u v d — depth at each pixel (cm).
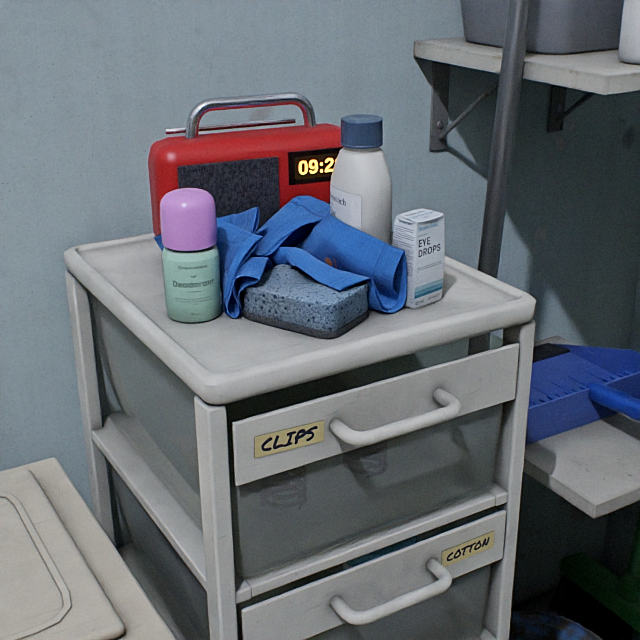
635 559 140.1
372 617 80.2
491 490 90.2
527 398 86.5
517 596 156.9
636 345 148.7
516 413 86.6
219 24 99.0
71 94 93.8
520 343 84.0
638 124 134.8
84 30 92.4
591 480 105.1
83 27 92.2
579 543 160.7
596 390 113.6
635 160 136.9
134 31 94.8
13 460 103.6
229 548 74.8
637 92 132.7
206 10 97.8
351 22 106.7
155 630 73.1
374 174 82.3
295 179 92.7
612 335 147.2
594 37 100.5
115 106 96.4
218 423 70.3
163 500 89.1
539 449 111.2
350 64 108.4
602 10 99.4
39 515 85.1
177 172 88.3
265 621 79.0
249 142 90.6
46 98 92.7
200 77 99.9
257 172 91.0
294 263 83.3
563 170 130.5
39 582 76.6
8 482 90.0
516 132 124.0
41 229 96.7
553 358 132.5
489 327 80.6
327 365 73.2
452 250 125.2
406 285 82.4
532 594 158.8
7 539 81.9
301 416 73.8
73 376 103.9
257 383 70.4
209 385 68.9
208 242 78.6
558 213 132.7
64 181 96.3
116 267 93.5
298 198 91.7
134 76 96.3
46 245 97.5
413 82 113.5
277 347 76.2
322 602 81.7
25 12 89.2
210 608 78.2
